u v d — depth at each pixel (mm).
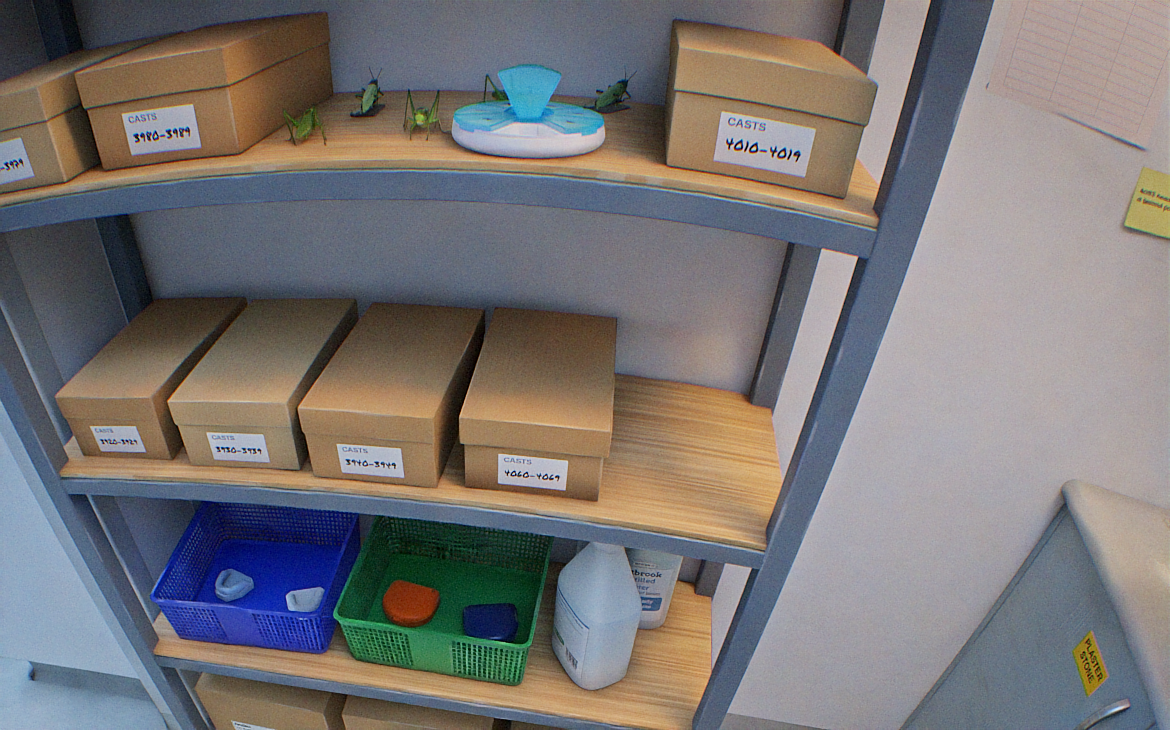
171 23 615
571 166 475
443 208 798
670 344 903
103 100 474
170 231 857
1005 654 1079
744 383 926
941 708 1293
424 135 532
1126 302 660
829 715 1493
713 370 921
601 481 805
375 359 782
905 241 453
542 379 756
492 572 1245
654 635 1174
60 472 840
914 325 788
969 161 602
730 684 950
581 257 825
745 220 477
